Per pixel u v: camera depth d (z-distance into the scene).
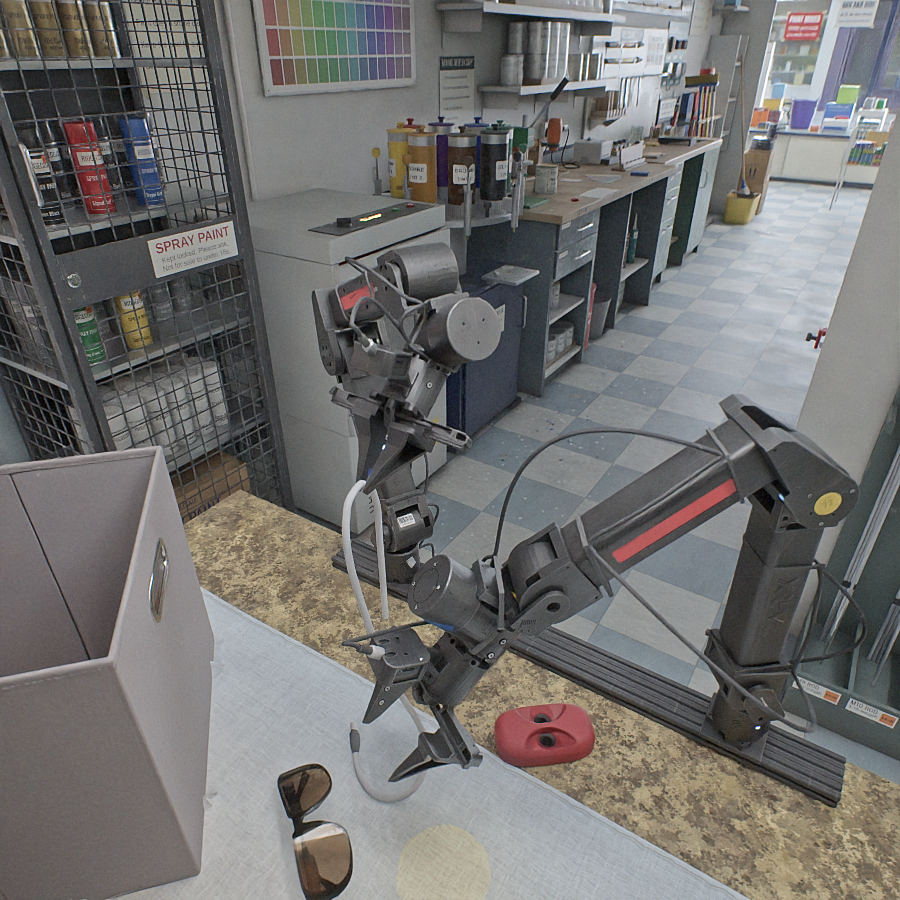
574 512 2.507
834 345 1.567
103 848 0.608
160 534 0.700
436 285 0.684
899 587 1.725
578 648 0.899
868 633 1.830
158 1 1.825
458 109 3.128
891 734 1.612
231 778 0.758
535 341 3.198
